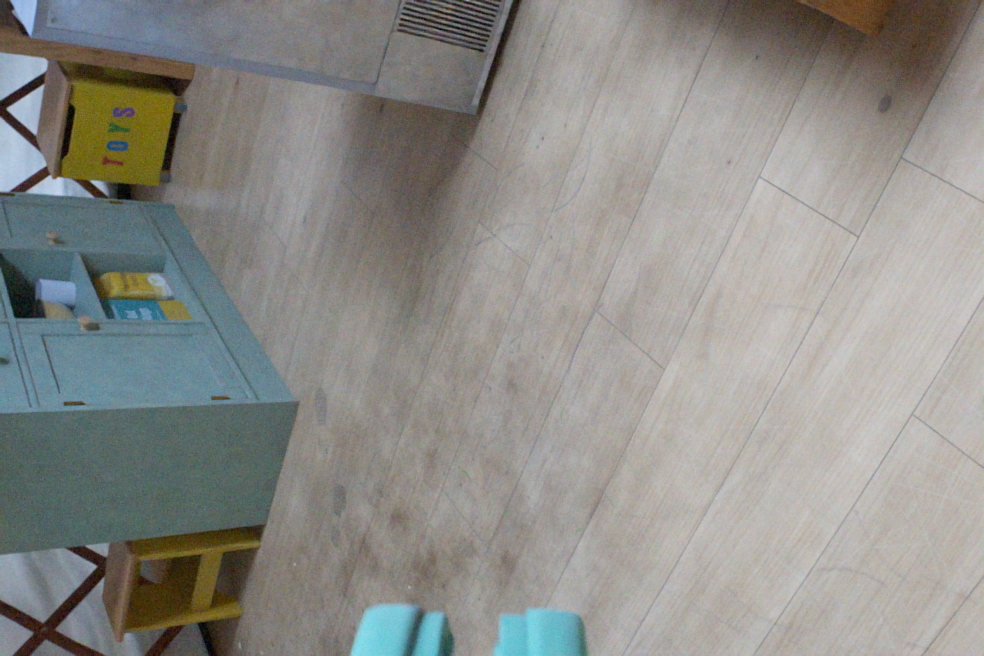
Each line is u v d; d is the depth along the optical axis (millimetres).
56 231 2741
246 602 2749
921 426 1107
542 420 1663
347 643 2252
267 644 2636
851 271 1180
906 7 1103
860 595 1174
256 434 2398
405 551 2030
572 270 1595
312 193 2353
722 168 1340
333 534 2292
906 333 1121
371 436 2134
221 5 1376
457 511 1872
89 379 2169
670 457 1429
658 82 1432
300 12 1459
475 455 1821
